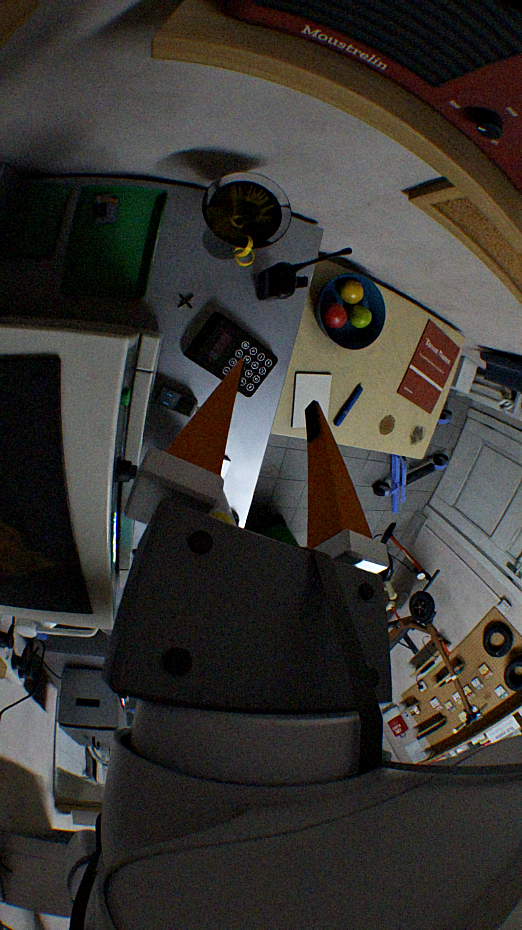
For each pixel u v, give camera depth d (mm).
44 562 243
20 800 266
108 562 268
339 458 149
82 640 706
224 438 111
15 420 180
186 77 104
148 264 407
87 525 242
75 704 573
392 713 2045
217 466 100
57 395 183
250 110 159
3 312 366
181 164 293
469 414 1938
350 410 829
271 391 578
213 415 117
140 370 264
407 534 2457
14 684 491
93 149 226
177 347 493
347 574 93
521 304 386
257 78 106
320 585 84
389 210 313
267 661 63
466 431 1984
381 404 846
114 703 620
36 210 289
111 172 306
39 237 319
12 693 465
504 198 93
